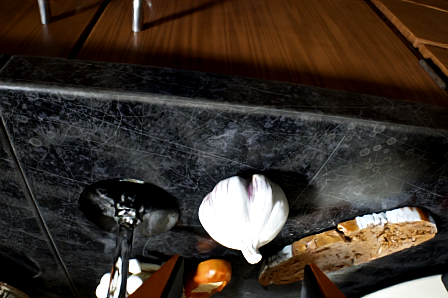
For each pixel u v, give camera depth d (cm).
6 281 35.5
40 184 22.9
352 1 46.2
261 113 19.0
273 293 39.1
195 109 18.6
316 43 32.5
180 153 21.0
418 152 21.9
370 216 26.5
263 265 31.1
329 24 37.2
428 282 33.3
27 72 17.9
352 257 29.5
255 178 21.0
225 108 18.7
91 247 29.6
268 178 21.1
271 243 29.8
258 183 20.4
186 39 28.5
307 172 22.8
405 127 20.3
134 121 19.1
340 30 36.5
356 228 26.2
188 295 32.1
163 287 9.9
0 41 24.2
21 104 17.8
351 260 29.8
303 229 28.3
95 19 29.7
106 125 19.2
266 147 20.9
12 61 18.4
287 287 37.9
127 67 19.7
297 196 24.7
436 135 20.8
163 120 19.1
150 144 20.4
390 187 24.6
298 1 41.2
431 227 26.9
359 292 41.2
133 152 20.8
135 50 25.9
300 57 29.6
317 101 20.4
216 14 33.5
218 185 20.9
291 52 30.0
